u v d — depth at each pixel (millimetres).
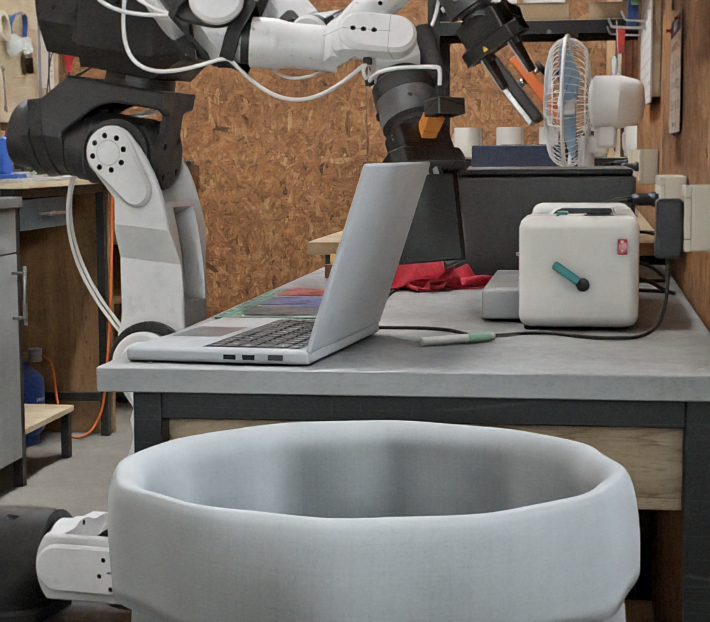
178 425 1639
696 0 2148
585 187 2555
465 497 1381
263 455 1370
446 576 1028
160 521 1093
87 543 2654
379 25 2249
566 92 3041
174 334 1725
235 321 1855
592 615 1093
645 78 3533
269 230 6654
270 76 6581
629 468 1573
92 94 2590
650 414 1533
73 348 5556
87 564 2649
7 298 4504
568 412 1545
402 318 2029
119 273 6381
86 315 5535
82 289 5527
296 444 1388
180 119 2635
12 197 4482
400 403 1570
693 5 2289
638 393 1508
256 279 6686
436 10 2636
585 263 1856
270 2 2731
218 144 6647
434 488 1391
